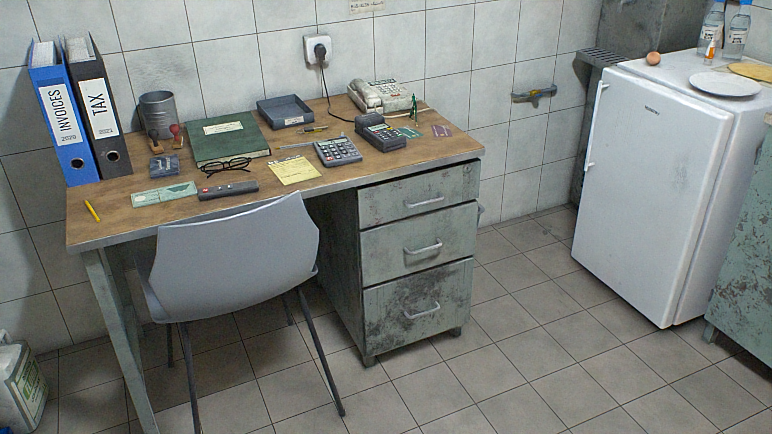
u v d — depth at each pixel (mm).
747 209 1804
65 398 1953
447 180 1744
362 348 1966
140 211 1468
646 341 2112
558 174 2784
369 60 2113
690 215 1865
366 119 1776
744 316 1903
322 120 1912
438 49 2207
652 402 1888
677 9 2141
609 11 2352
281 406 1906
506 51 2336
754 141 1792
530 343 2116
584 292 2342
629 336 2135
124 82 1812
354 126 1867
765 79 1883
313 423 1848
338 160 1641
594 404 1886
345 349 2111
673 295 2020
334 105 2016
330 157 1649
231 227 1379
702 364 2016
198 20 1815
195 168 1653
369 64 2120
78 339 2158
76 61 1504
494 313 2252
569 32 2420
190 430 1836
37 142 1790
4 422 1793
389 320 1920
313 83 2066
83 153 1551
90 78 1474
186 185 1563
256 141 1737
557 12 2349
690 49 2183
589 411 1864
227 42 1881
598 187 2219
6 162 1781
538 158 2682
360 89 1972
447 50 2224
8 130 1743
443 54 2225
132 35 1760
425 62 2210
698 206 1836
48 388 1979
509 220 2787
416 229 1784
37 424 1858
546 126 2610
